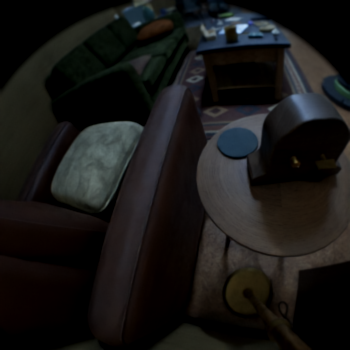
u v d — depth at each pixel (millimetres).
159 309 374
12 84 770
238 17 1025
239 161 356
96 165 521
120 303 286
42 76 966
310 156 226
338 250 622
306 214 269
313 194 276
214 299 752
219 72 1207
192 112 501
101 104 1050
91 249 356
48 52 929
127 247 319
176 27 1455
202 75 1477
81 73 1056
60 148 721
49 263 262
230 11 2510
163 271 381
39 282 219
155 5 2120
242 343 489
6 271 172
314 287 477
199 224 669
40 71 934
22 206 245
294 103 184
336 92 863
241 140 367
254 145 351
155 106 471
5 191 899
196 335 532
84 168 522
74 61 989
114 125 580
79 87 936
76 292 288
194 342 467
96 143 551
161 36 1336
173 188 403
